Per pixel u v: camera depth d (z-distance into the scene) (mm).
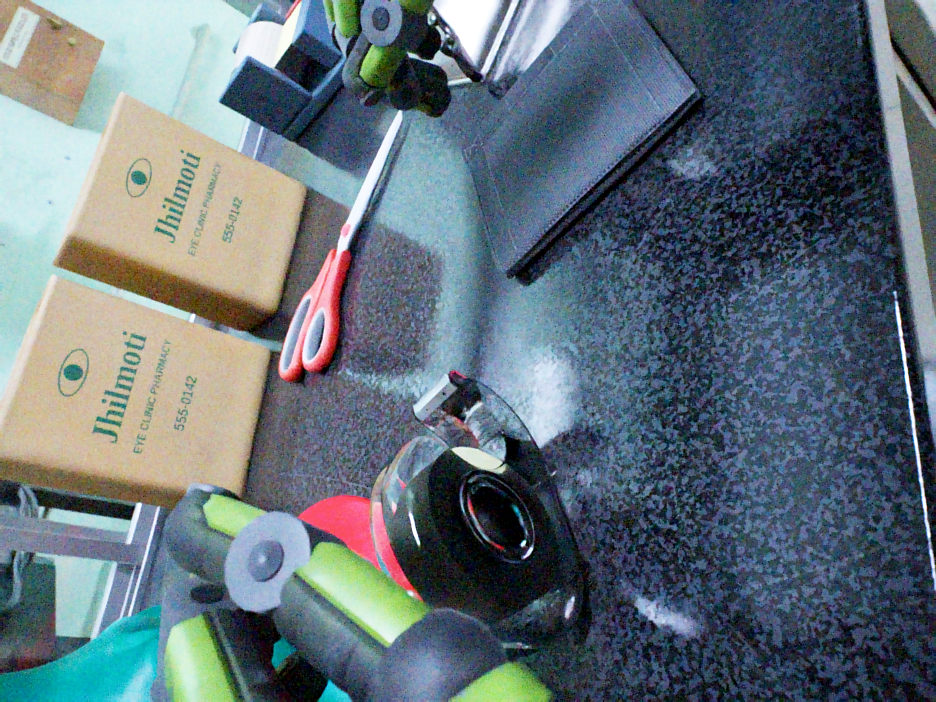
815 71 212
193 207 526
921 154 428
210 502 121
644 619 199
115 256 488
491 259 327
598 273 263
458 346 326
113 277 531
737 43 243
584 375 251
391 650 94
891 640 149
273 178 576
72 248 488
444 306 348
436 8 393
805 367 185
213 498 121
